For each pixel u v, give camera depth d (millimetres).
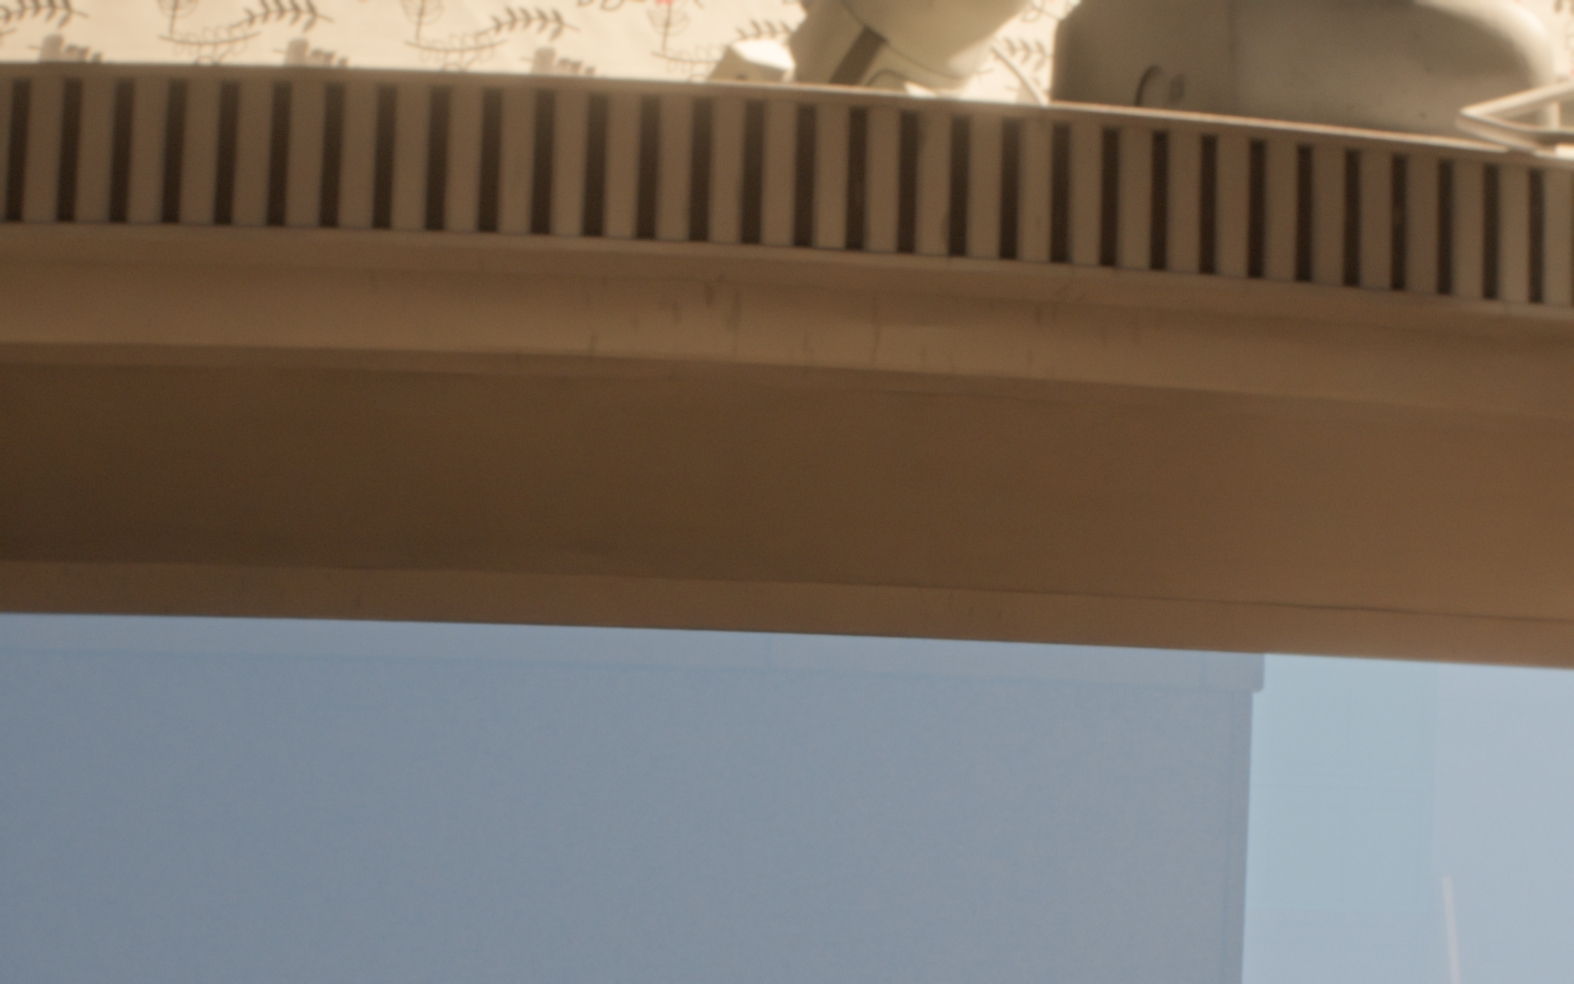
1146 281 594
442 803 1966
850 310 626
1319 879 5606
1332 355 642
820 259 584
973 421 984
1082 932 2044
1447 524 1283
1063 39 787
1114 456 1075
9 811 1921
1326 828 5600
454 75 570
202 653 1932
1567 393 651
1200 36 693
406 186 572
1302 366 642
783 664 1993
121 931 1940
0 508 1410
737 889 2003
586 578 1853
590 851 1985
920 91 1191
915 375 637
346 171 570
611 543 1590
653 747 1985
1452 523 1277
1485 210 607
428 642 1954
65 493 1326
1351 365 643
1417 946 5641
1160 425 973
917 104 584
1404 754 5612
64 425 1045
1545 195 606
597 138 579
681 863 1995
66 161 565
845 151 584
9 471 1220
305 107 568
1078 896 2041
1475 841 6116
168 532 1562
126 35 1825
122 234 564
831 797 2008
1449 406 648
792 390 918
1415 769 5609
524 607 1849
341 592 1832
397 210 572
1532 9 1957
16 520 1485
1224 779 2051
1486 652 1942
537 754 1974
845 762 2007
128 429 1058
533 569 1823
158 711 1931
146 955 1944
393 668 1953
